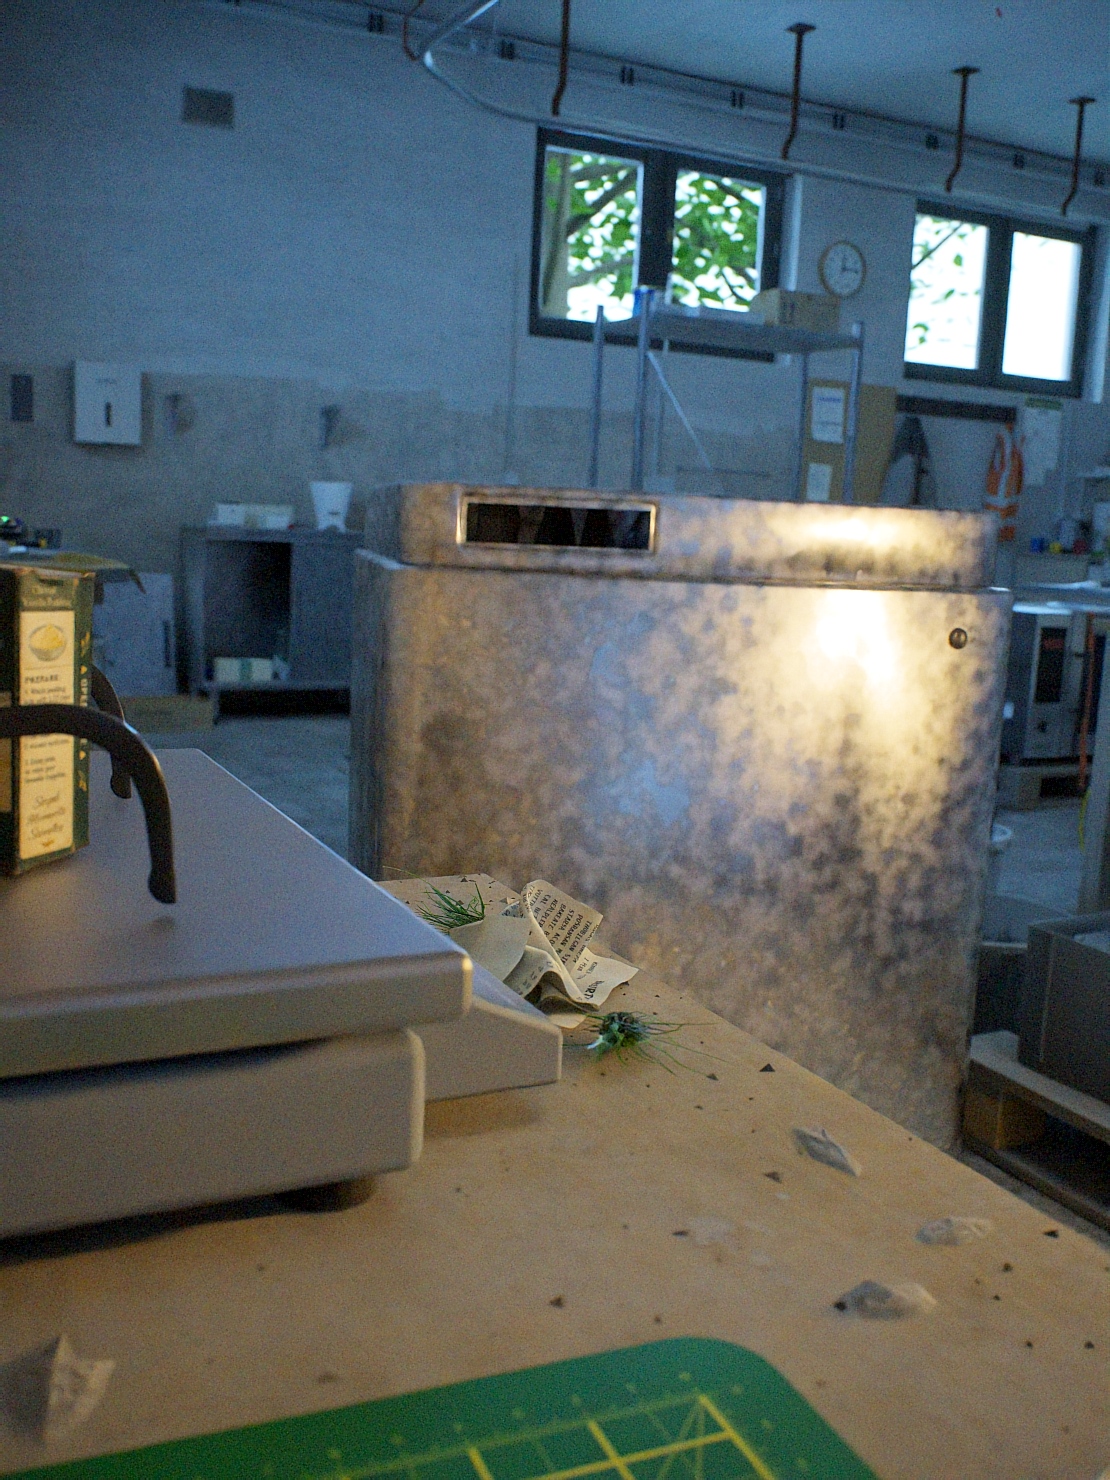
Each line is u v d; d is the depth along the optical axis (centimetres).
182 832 46.3
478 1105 43.8
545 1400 28.4
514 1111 43.5
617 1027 47.7
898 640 157.4
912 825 161.9
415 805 151.6
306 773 500.4
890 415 799.0
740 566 154.2
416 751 150.7
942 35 633.1
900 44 647.8
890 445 802.3
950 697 160.9
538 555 150.9
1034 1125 212.5
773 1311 32.9
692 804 154.3
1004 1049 218.1
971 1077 213.8
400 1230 35.8
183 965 32.9
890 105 741.3
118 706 50.6
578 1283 33.7
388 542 164.3
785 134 741.4
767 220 759.8
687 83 710.6
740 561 154.1
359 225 647.3
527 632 149.0
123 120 594.5
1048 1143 218.7
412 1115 36.0
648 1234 36.2
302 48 623.1
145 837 45.3
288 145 627.1
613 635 149.9
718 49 667.7
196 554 604.3
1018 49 645.7
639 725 151.9
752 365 754.6
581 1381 29.1
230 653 648.6
